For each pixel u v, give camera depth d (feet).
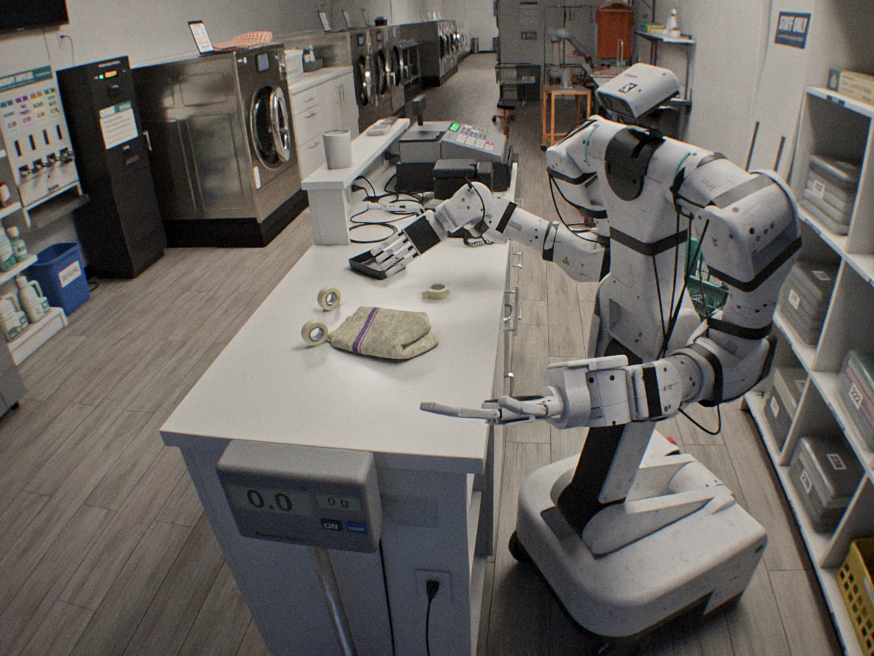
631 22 21.515
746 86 10.539
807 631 4.731
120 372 9.325
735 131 11.370
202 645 5.027
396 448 3.078
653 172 2.985
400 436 3.162
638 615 4.121
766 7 9.200
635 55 22.775
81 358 9.773
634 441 4.097
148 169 12.813
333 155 5.602
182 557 5.981
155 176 13.443
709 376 2.937
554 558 4.564
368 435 3.179
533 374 8.832
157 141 12.964
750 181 2.631
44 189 10.371
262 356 3.933
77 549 5.995
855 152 5.796
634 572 4.263
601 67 21.873
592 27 30.100
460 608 3.748
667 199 3.008
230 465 2.855
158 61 13.451
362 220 6.243
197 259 13.555
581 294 11.048
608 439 4.144
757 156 6.941
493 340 3.987
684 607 4.467
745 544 4.403
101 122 10.933
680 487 5.174
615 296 3.762
